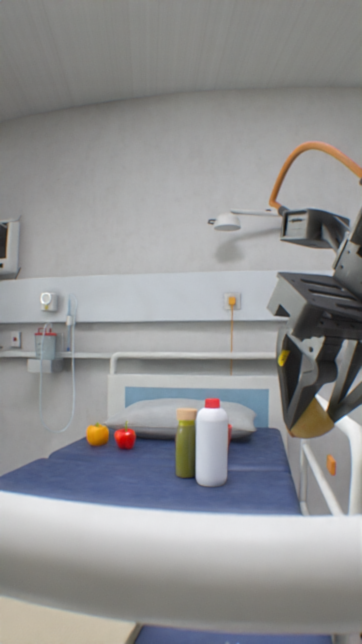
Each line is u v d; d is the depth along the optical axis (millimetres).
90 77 2293
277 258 2349
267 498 1040
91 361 2525
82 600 103
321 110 2325
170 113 2496
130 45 2006
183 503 1017
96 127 2583
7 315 2565
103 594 102
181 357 2253
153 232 2485
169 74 2286
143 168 2512
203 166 2445
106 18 1779
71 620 483
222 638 478
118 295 2436
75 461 1402
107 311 2444
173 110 2493
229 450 1594
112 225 2533
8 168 2691
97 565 104
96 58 2109
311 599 93
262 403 2159
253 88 2405
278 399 2146
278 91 2376
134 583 101
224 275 2330
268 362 2338
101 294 2455
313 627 95
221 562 100
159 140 2501
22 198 2658
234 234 2398
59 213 2602
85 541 108
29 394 2593
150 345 2463
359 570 93
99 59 2120
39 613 491
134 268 2497
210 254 2419
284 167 371
